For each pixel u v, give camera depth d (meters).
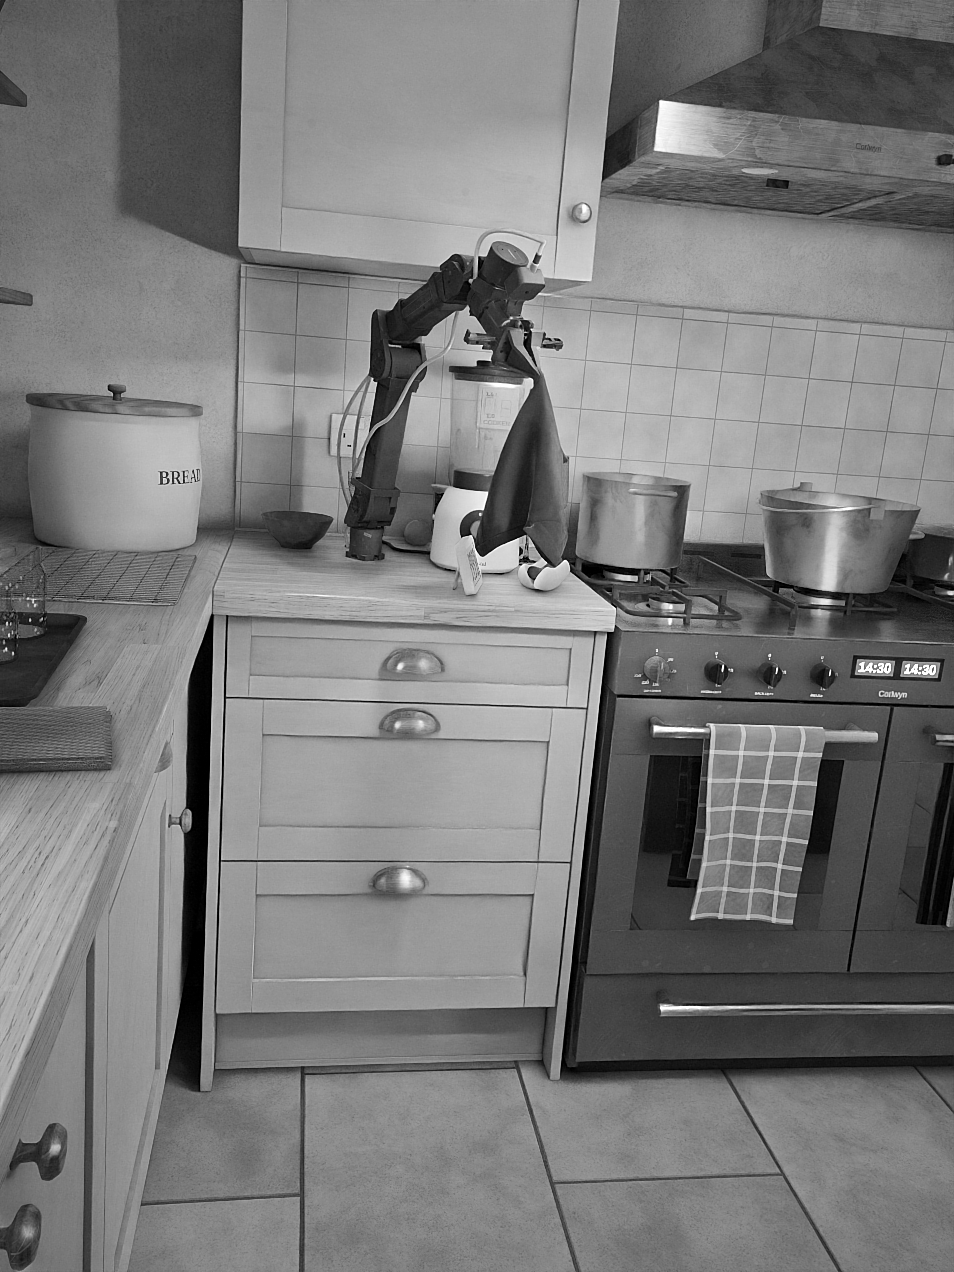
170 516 1.976
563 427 2.361
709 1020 2.051
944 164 1.849
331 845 1.895
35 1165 0.852
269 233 1.888
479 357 2.298
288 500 2.308
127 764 0.981
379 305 2.243
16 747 0.967
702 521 2.460
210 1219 1.689
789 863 1.901
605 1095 2.047
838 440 2.464
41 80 2.066
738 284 2.355
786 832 1.890
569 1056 2.063
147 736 1.054
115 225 2.142
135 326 2.190
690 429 2.406
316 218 1.894
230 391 2.246
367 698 1.842
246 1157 1.821
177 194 2.145
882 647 1.918
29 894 0.741
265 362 2.235
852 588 2.088
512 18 1.875
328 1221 1.700
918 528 2.380
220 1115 1.914
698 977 2.026
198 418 2.023
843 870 2.007
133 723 1.087
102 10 2.054
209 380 2.235
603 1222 1.745
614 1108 2.013
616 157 1.992
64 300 2.159
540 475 1.617
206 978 1.917
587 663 1.888
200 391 2.238
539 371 1.628
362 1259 1.636
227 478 2.287
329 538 2.304
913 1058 2.217
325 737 1.855
